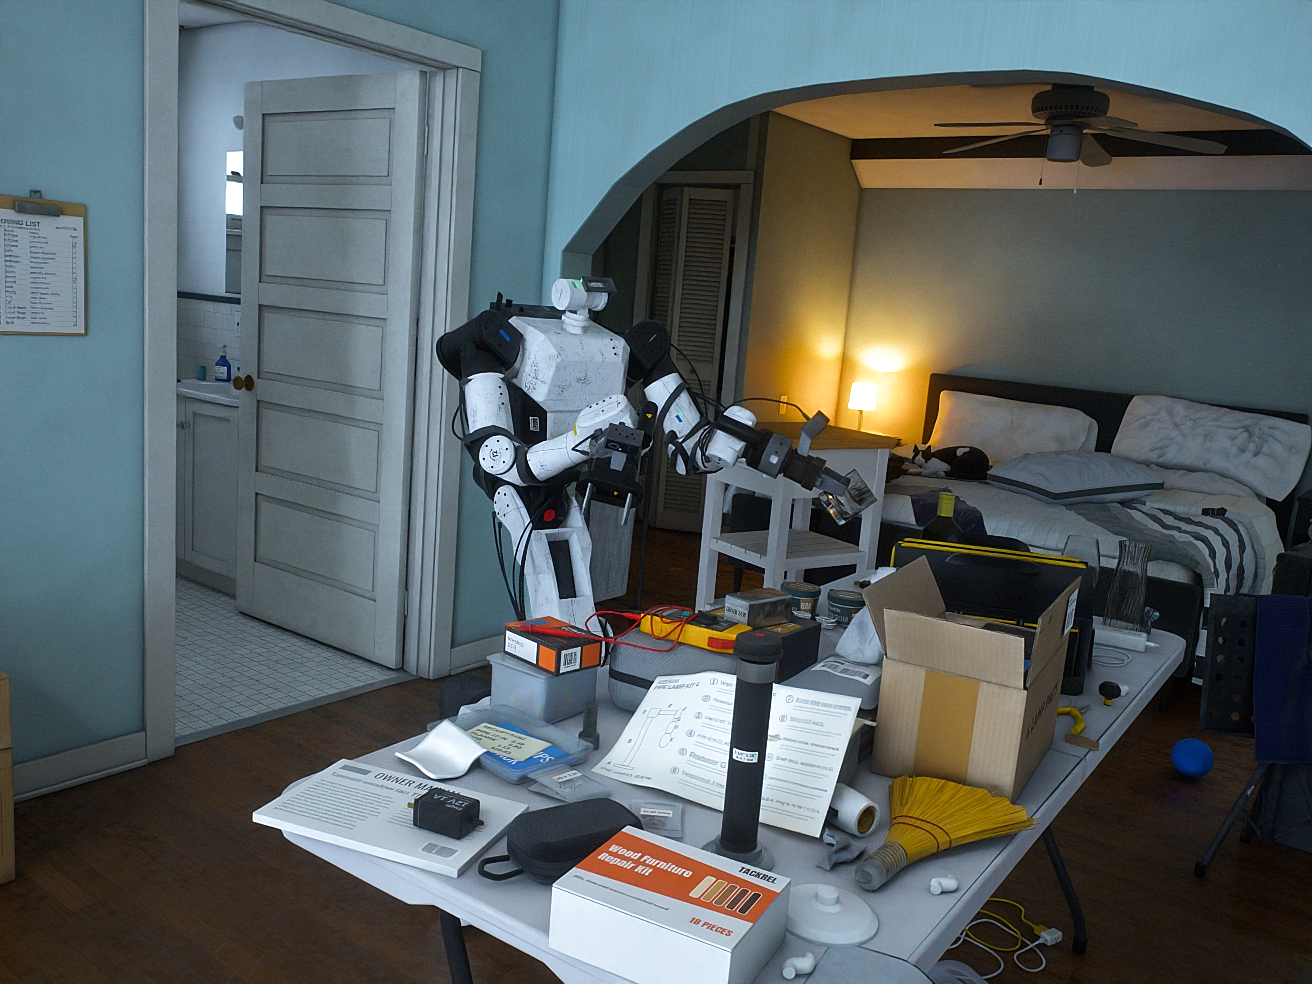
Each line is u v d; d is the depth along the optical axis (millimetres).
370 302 3800
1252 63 2583
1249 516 4968
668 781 1430
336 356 3938
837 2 3201
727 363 6369
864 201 7039
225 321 5223
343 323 3900
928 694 1504
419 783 1389
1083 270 6267
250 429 4263
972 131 6237
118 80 2700
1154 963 2476
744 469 4327
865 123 6260
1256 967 2494
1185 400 5847
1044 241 6384
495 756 1503
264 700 3564
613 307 6863
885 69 3131
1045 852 2961
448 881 1188
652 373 2568
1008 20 2912
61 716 2856
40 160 2591
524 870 1197
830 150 6662
